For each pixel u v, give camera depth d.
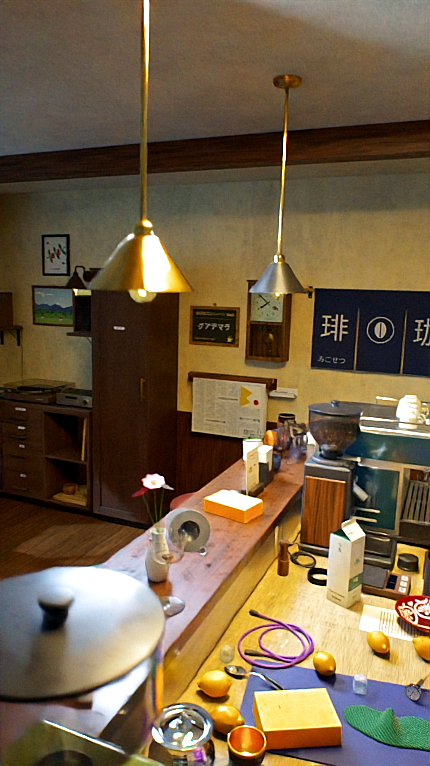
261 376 3.918
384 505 1.915
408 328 3.443
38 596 0.533
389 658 1.314
